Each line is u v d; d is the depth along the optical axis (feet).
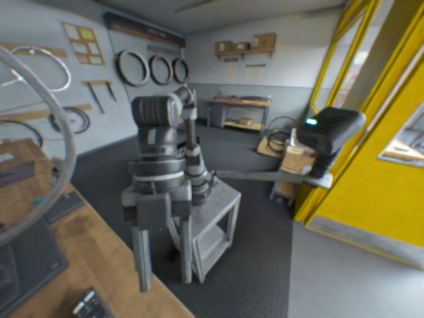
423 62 1.785
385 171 2.624
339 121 0.588
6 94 5.334
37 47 5.637
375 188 2.858
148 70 9.738
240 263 3.491
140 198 0.418
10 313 0.889
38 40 5.640
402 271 3.279
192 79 13.951
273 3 6.951
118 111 9.393
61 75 6.541
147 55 9.917
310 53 8.414
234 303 2.833
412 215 2.795
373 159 2.615
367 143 2.531
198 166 1.970
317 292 2.974
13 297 0.905
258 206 5.116
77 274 1.111
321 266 3.412
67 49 6.460
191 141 1.660
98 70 7.766
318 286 3.066
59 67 6.405
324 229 4.027
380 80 2.177
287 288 3.044
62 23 6.042
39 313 0.908
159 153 0.473
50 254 1.177
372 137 2.452
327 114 0.646
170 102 0.482
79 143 7.954
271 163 7.752
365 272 3.280
